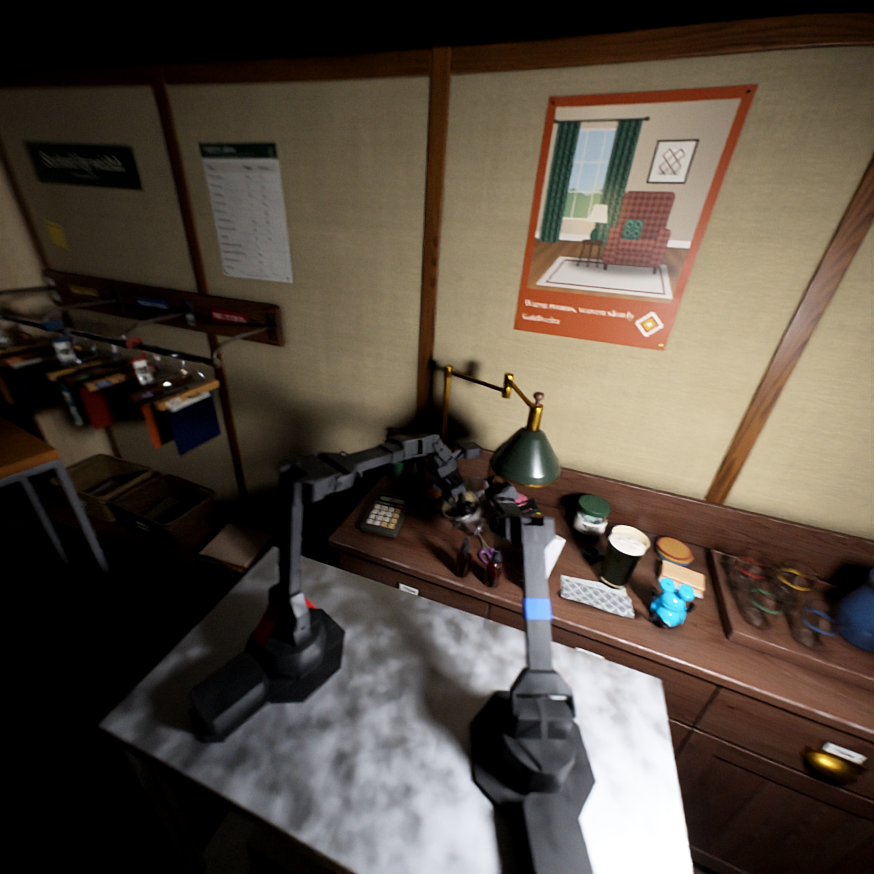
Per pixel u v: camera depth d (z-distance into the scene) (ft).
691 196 3.085
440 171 3.629
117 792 4.465
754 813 3.457
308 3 10.457
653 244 3.291
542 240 3.573
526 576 2.428
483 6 9.821
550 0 9.373
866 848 3.154
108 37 13.641
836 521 3.662
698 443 3.805
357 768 2.321
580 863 1.911
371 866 1.996
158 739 2.413
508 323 3.991
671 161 3.045
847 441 3.382
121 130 4.698
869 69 2.551
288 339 5.075
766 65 2.697
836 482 3.534
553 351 3.944
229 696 2.457
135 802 4.397
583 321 3.726
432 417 4.775
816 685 2.939
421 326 4.323
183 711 2.542
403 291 4.253
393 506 4.323
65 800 4.403
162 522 6.331
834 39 2.543
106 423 5.302
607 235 3.380
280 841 3.559
